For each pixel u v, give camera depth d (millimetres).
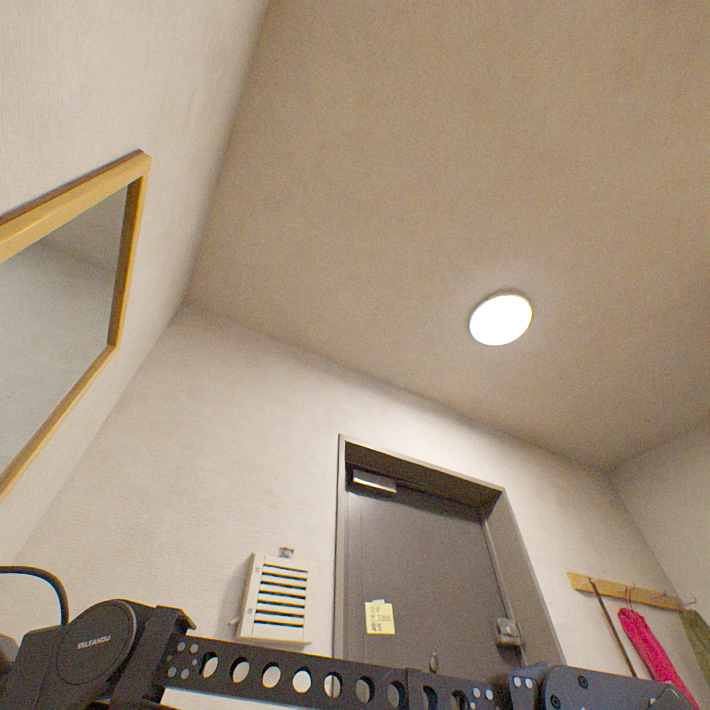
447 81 900
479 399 1744
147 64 401
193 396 1081
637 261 1249
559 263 1250
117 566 727
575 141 995
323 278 1277
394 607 1122
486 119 956
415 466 1399
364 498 1340
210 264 1233
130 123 418
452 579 1302
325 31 833
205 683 279
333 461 1191
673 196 1100
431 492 1525
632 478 2094
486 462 1644
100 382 729
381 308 1369
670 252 1228
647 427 1923
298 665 294
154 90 442
